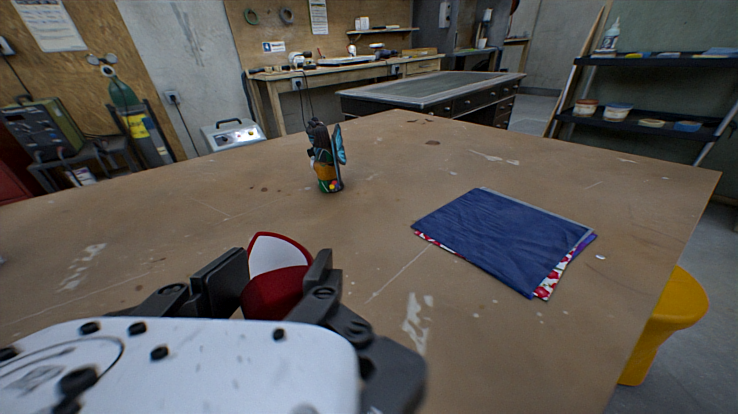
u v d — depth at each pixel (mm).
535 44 4591
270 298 129
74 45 1648
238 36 2111
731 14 1442
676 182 464
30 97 1446
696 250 1385
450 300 288
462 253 341
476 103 1773
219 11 1994
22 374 58
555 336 247
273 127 2597
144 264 370
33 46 1562
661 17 1632
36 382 55
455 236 370
